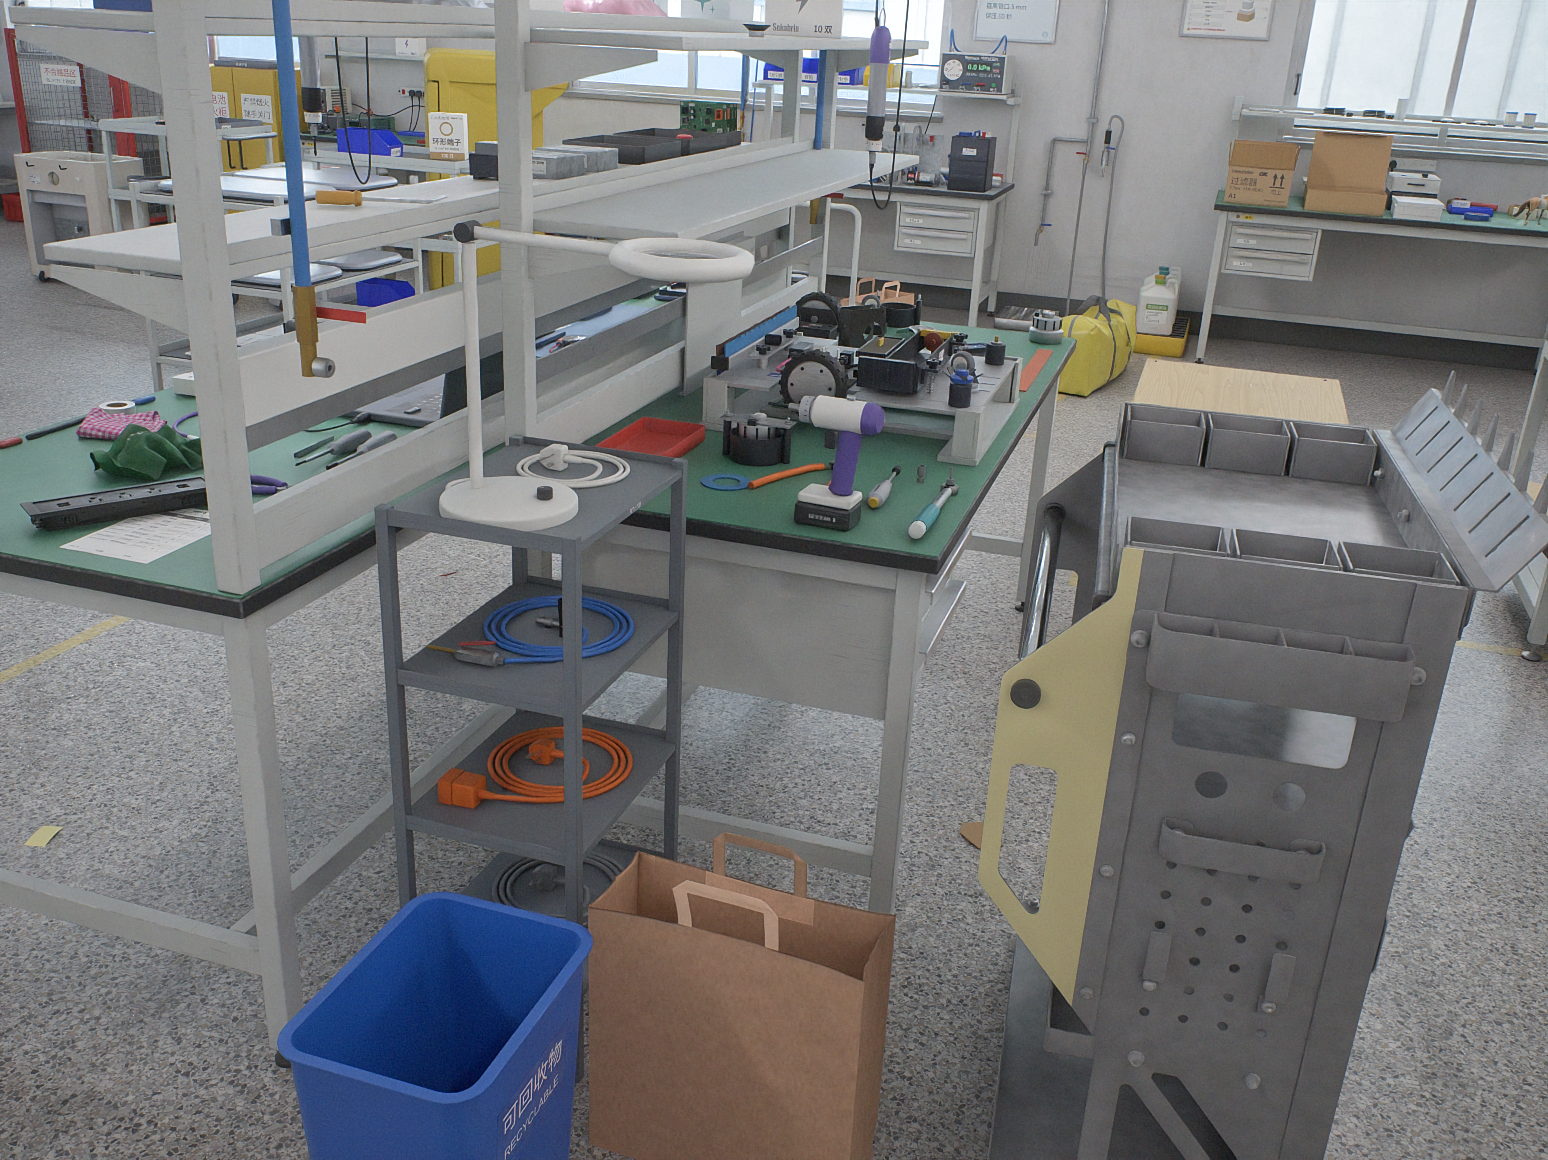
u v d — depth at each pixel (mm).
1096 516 2131
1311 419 3954
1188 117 7465
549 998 1632
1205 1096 1695
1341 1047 1623
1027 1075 2020
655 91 8431
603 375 2788
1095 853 1607
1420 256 7348
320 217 2092
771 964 1803
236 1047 2170
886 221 8160
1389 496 1824
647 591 2397
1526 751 3311
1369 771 1498
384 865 2646
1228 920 1602
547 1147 1752
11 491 2136
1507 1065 2274
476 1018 1852
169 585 1832
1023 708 1554
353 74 8894
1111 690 1530
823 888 2646
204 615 1873
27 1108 2031
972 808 2945
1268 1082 1667
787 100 3687
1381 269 7428
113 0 1747
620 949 1876
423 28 2001
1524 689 3637
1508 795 3109
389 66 8798
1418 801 3064
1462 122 7021
